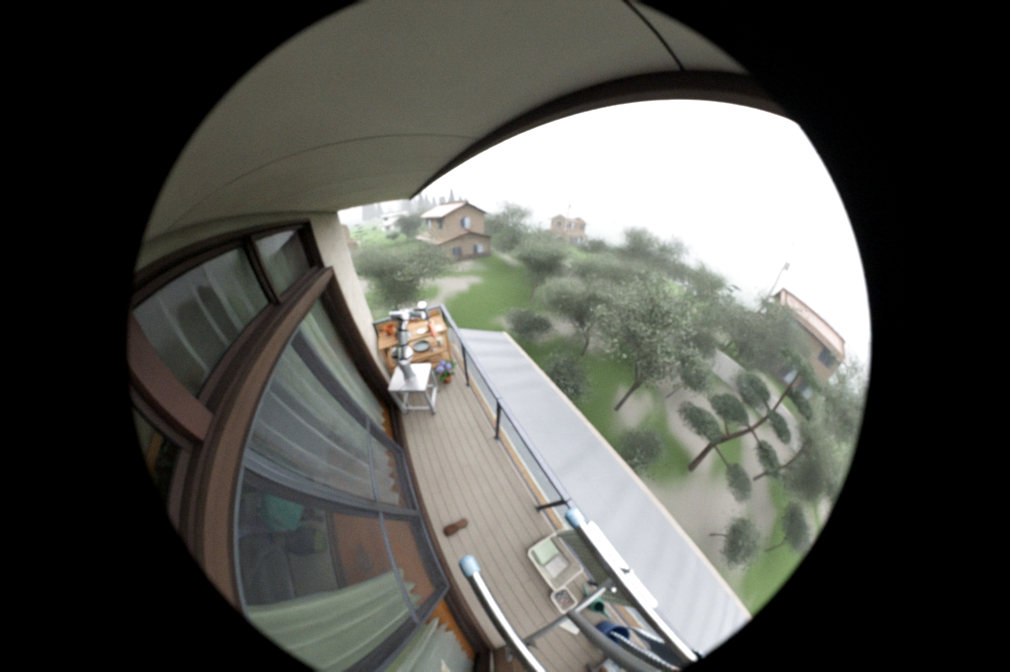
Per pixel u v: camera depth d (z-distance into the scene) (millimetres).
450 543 1195
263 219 394
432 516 1367
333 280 1178
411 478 1631
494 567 1049
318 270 1007
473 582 201
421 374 2067
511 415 1382
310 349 794
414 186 936
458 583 920
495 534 1281
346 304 1342
